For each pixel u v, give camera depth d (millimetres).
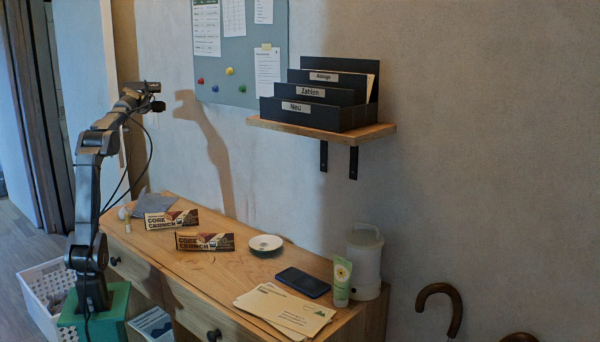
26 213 3439
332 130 914
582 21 690
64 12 1915
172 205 1645
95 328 996
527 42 762
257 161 1368
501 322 933
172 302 1190
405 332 1131
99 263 965
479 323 973
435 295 1040
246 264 1226
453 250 978
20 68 2785
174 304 1184
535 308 871
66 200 3185
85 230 970
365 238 1027
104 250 990
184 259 1248
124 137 1979
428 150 962
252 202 1435
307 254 1284
